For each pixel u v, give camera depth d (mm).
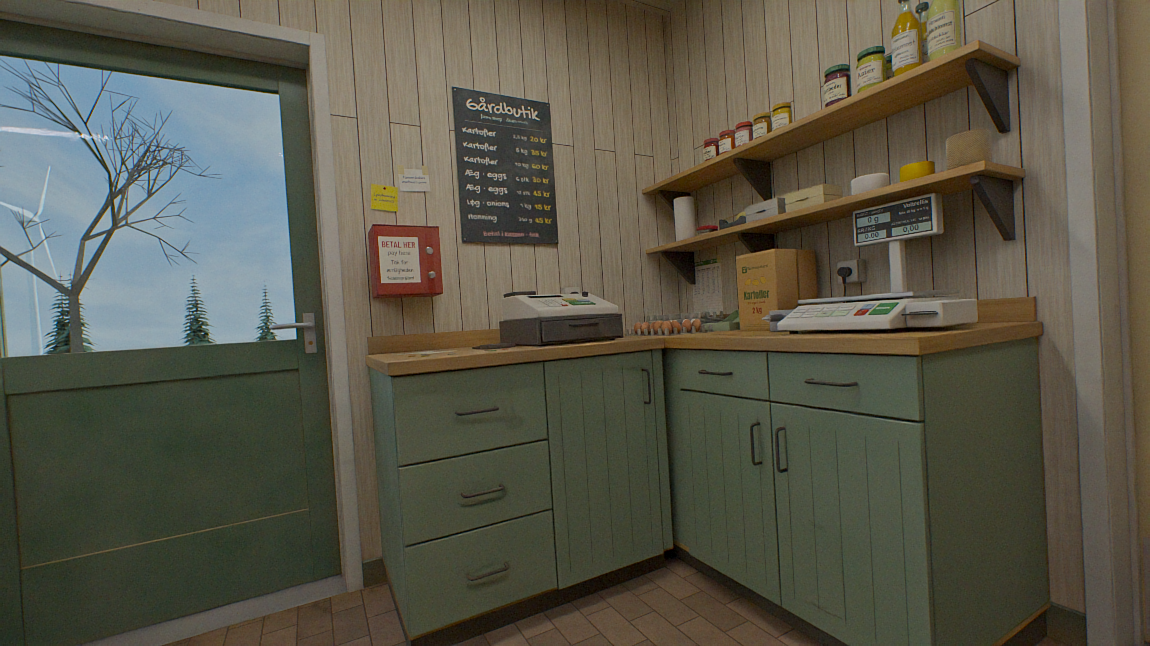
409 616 1408
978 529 1210
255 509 1894
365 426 1931
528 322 1787
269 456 1918
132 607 1710
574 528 1664
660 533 1836
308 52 1889
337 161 1898
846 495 1260
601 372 1724
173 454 1778
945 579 1134
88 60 1677
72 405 1653
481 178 2155
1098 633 1312
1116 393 1313
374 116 1964
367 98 1952
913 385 1103
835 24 1849
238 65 1879
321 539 1989
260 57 1889
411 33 2037
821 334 1400
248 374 1889
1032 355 1369
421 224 2045
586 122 2430
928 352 1092
